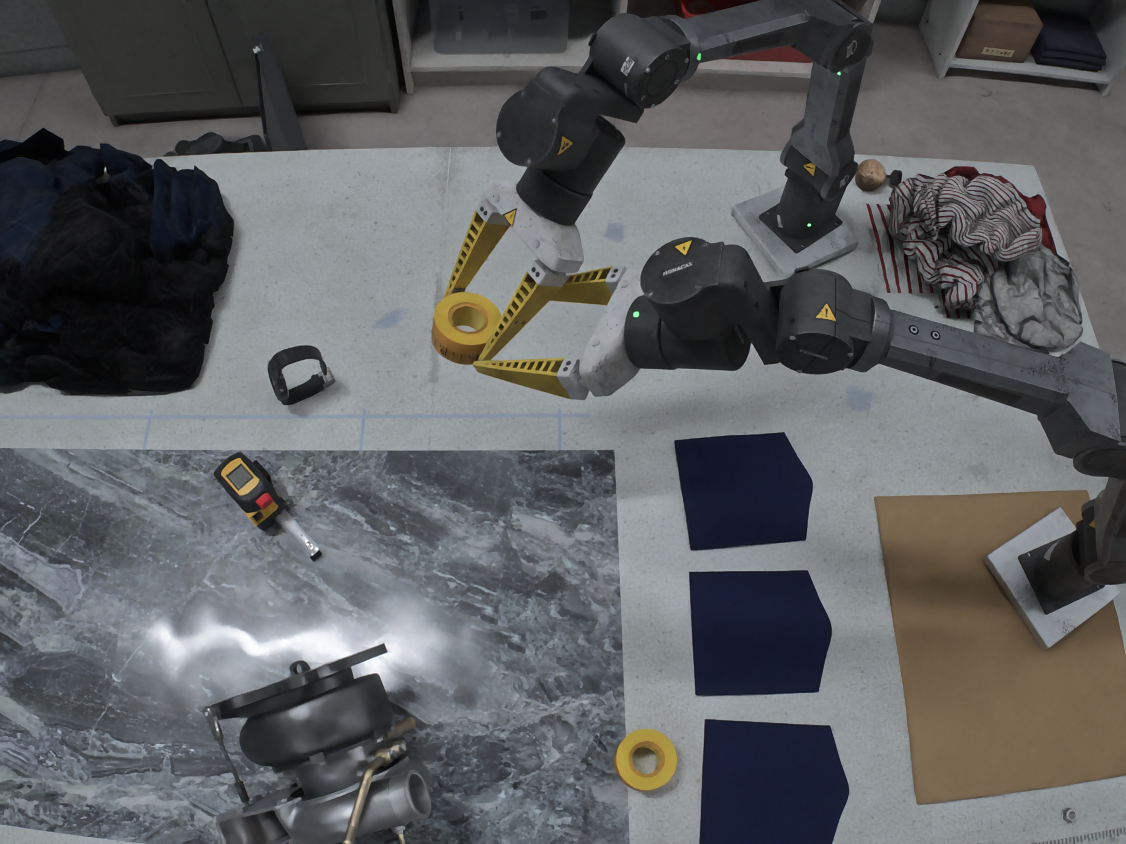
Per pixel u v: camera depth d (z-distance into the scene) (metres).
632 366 0.693
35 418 1.046
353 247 1.181
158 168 1.124
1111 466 0.644
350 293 1.146
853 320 0.602
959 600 0.972
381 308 1.136
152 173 1.149
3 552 0.961
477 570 0.978
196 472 1.020
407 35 2.291
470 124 2.374
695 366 0.664
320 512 1.003
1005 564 0.977
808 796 0.870
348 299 1.141
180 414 1.056
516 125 0.641
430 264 1.171
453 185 1.236
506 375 0.737
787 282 0.627
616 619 0.957
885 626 0.960
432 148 1.269
